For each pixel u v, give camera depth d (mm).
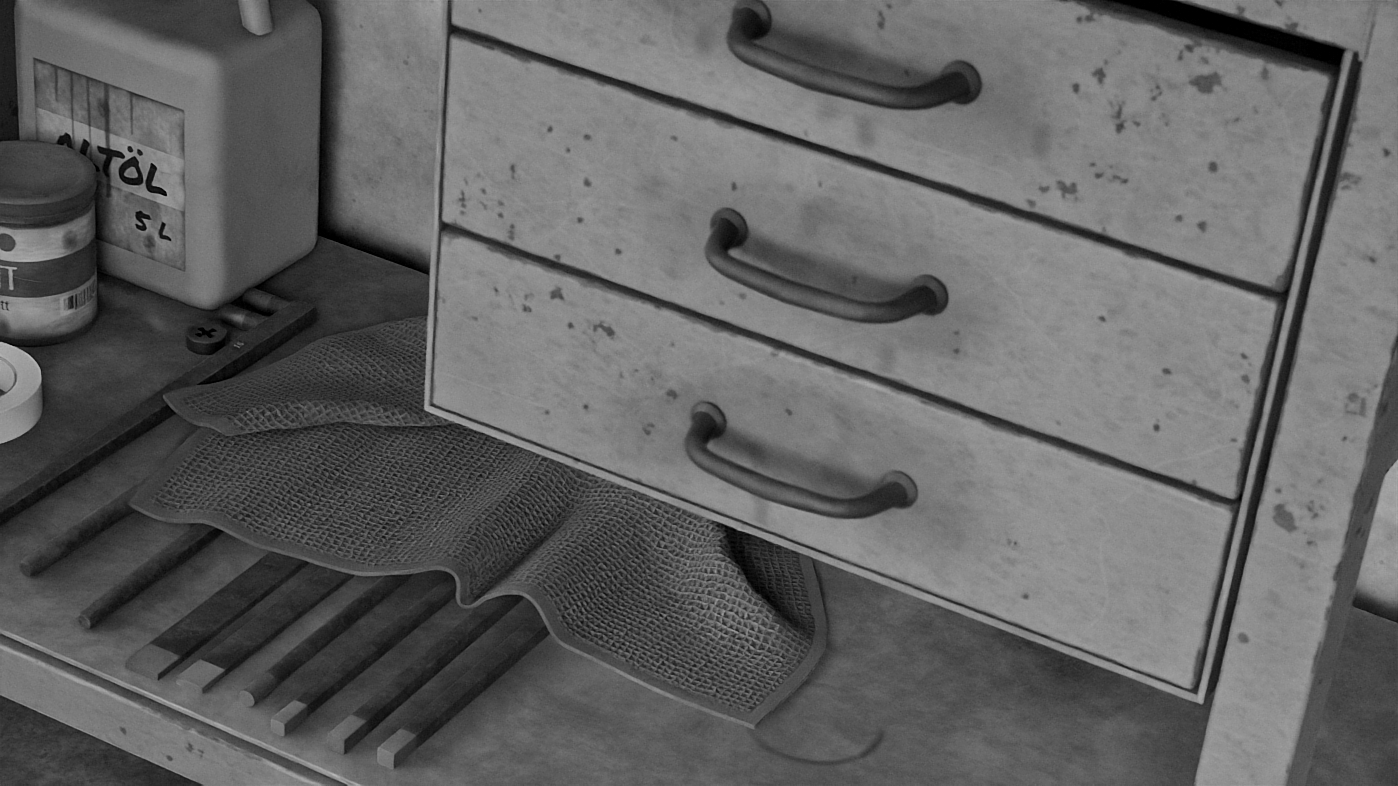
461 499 2134
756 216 1523
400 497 2133
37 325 2265
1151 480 1481
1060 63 1399
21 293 2248
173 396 2201
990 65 1418
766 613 2033
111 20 2248
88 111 2285
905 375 1523
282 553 2067
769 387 1569
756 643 2024
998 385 1498
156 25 2244
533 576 2031
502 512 2093
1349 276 1374
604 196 1565
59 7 2263
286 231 2364
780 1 1458
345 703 1947
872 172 1478
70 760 2146
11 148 2274
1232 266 1403
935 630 2066
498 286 1628
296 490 2122
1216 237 1401
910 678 2018
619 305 1593
